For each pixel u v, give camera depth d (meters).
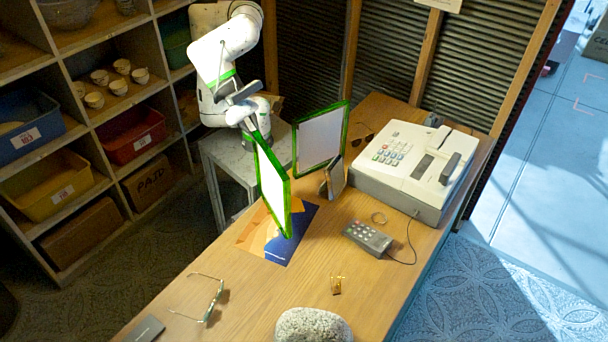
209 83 1.243
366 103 2.048
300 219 1.509
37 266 2.352
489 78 1.987
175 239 2.515
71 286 2.269
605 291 2.339
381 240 1.401
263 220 1.501
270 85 2.840
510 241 2.575
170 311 1.218
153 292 2.258
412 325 2.165
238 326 1.214
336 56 2.468
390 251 1.420
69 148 2.142
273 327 1.215
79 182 2.056
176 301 1.265
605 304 2.278
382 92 2.424
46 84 1.919
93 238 2.281
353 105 2.614
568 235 2.621
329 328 1.050
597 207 2.800
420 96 2.223
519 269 2.430
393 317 1.249
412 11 2.018
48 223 1.972
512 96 1.876
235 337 1.191
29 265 2.355
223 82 1.234
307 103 2.863
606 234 2.635
